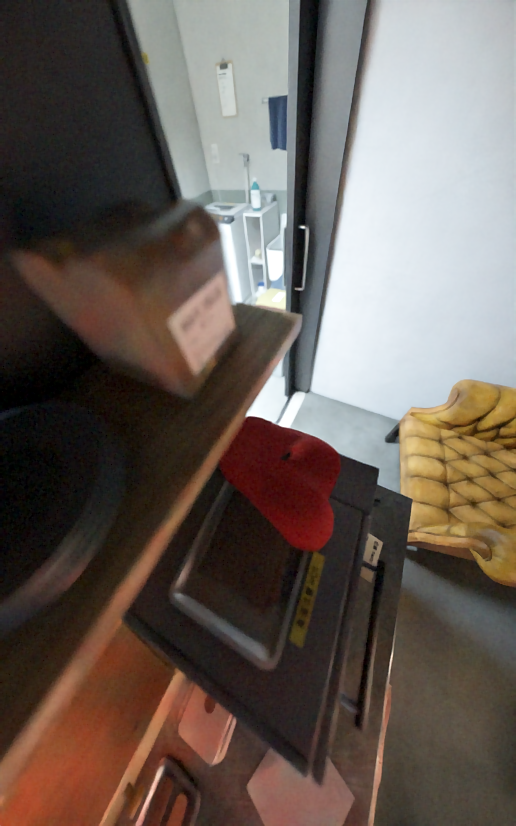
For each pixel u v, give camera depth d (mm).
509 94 560
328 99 673
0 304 183
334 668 243
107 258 121
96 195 214
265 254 2263
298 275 1120
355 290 1091
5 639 128
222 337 224
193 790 331
